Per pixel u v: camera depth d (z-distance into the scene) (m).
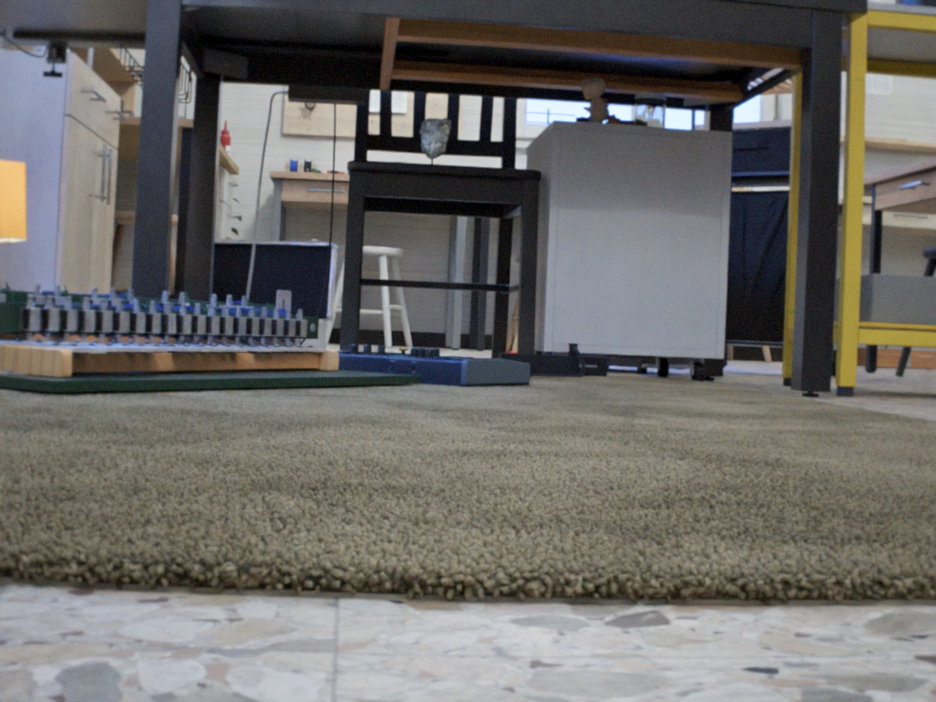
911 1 2.725
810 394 2.437
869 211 5.998
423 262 6.298
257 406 1.314
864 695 0.370
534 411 1.427
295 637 0.416
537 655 0.408
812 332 2.421
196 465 0.782
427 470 0.816
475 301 6.261
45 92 3.387
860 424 1.440
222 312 1.802
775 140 3.881
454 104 3.272
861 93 2.532
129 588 0.473
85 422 1.026
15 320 1.445
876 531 0.615
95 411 1.152
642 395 1.946
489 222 5.877
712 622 0.465
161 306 1.720
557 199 2.796
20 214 2.512
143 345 1.572
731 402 1.827
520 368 2.081
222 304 1.932
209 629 0.420
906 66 2.978
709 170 2.830
